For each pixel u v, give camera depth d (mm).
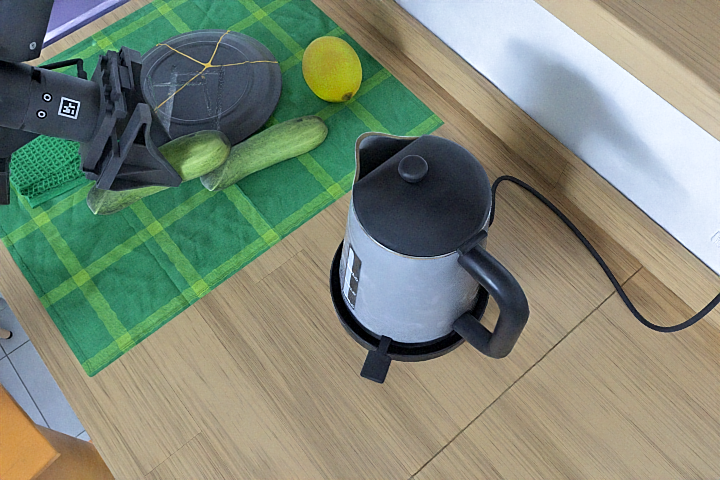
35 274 734
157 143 663
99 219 764
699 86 269
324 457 641
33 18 488
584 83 646
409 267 520
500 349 575
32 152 786
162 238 752
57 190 777
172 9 914
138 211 768
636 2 287
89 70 866
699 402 659
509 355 684
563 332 694
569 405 659
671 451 638
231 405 665
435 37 805
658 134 608
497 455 639
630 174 674
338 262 714
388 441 646
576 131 702
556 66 665
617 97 621
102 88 554
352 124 820
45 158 782
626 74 594
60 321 708
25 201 777
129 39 890
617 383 669
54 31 1167
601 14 288
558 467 633
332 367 681
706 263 663
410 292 557
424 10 797
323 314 708
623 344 687
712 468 630
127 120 628
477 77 776
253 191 777
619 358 680
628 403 659
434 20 792
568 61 646
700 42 276
